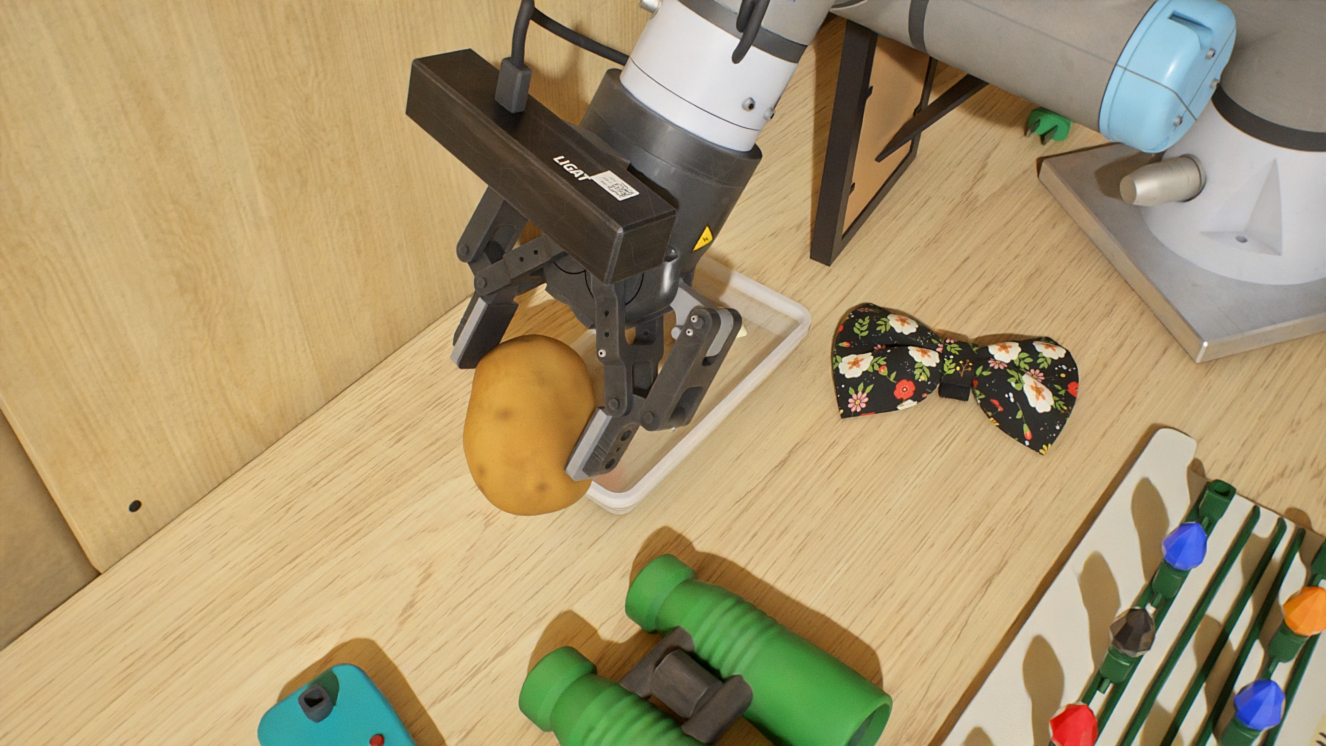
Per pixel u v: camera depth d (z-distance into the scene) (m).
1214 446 0.659
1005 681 0.552
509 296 0.588
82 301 0.543
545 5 0.701
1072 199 0.783
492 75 0.485
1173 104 0.473
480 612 0.591
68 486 0.584
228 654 0.576
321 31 0.581
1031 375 0.677
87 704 0.559
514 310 0.595
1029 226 0.785
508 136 0.455
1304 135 0.670
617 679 0.566
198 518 0.631
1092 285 0.747
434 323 0.729
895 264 0.761
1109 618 0.574
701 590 0.554
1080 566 0.594
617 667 0.570
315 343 0.676
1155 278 0.725
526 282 0.587
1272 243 0.707
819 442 0.663
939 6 0.515
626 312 0.532
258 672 0.569
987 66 0.515
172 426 0.620
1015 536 0.619
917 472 0.648
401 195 0.677
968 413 0.676
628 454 0.655
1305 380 0.691
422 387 0.693
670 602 0.555
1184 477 0.631
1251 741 0.508
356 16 0.594
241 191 0.586
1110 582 0.587
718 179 0.502
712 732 0.509
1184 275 0.727
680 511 0.631
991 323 0.725
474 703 0.558
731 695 0.520
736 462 0.653
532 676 0.529
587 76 0.763
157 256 0.564
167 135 0.539
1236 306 0.708
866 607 0.591
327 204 0.635
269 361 0.654
